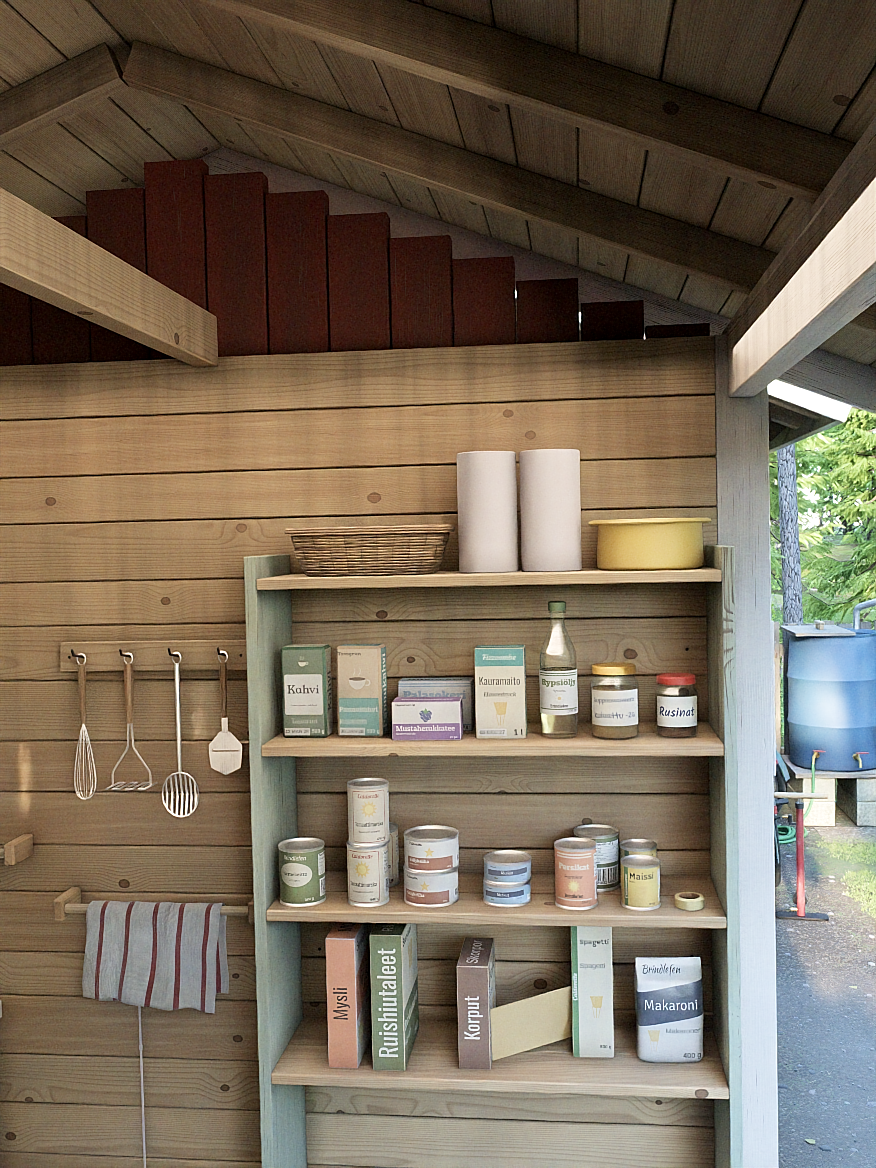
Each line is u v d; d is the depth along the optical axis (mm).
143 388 2316
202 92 2002
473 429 2242
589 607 2229
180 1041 2361
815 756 7012
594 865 2045
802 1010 4349
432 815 2281
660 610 2213
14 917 2393
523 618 2248
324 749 2045
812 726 7062
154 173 2347
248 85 1992
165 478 2318
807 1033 4151
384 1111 2316
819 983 4602
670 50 1299
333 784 2302
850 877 5985
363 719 2108
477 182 1953
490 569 2064
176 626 2327
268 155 2524
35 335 2390
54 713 2365
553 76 1402
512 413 2232
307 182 2584
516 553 2097
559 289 2261
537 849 2262
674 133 1388
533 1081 2027
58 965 2385
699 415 2191
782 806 7554
